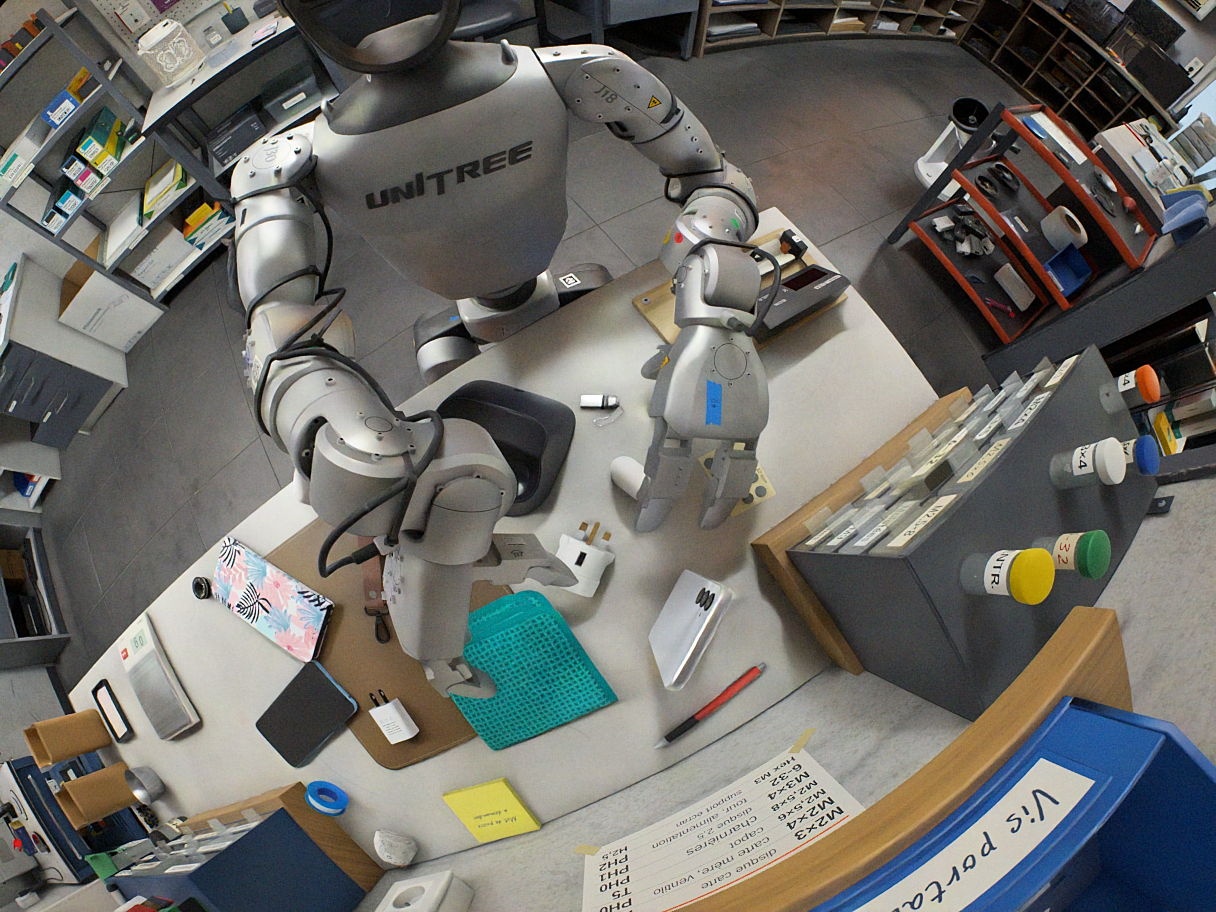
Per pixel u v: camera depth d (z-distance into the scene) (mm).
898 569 224
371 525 205
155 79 663
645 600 443
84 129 560
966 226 1229
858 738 292
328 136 258
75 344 1064
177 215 1240
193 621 429
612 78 284
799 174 1542
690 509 457
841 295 484
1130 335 1097
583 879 274
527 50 271
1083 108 1464
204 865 182
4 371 679
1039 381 287
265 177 250
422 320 685
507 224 403
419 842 390
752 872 205
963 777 71
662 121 336
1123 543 213
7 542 1043
